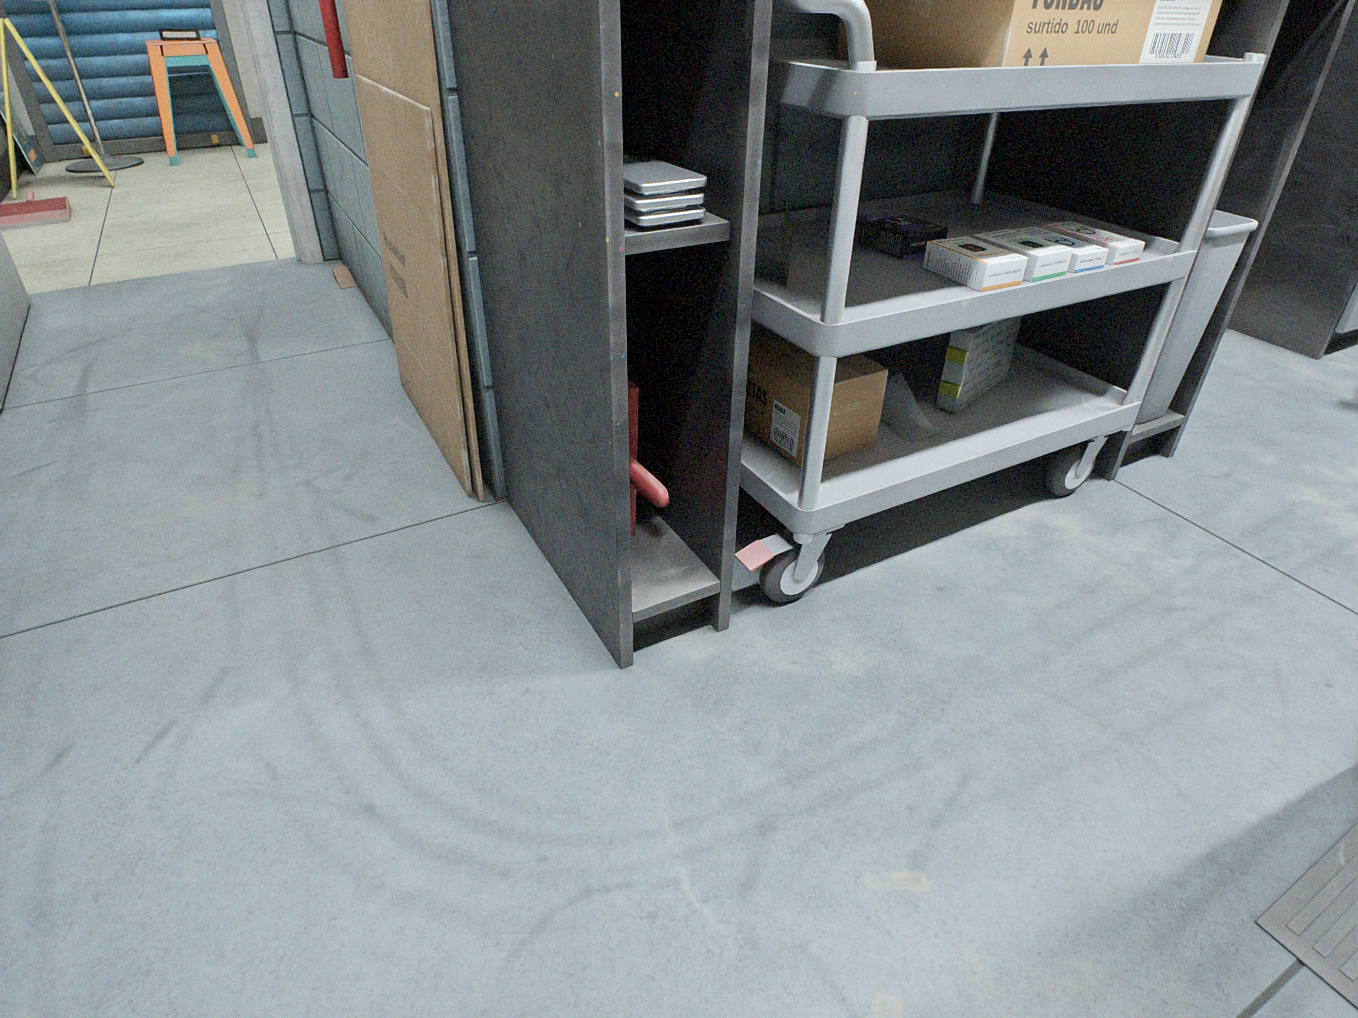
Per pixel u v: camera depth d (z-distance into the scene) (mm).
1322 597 1107
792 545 1034
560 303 827
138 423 1495
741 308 792
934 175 1388
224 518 1238
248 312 1989
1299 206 1774
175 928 702
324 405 1564
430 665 981
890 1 968
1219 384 1702
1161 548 1201
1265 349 1874
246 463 1377
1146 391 1270
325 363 1731
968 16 878
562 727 904
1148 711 930
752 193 732
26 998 648
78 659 978
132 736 881
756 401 1139
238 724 899
